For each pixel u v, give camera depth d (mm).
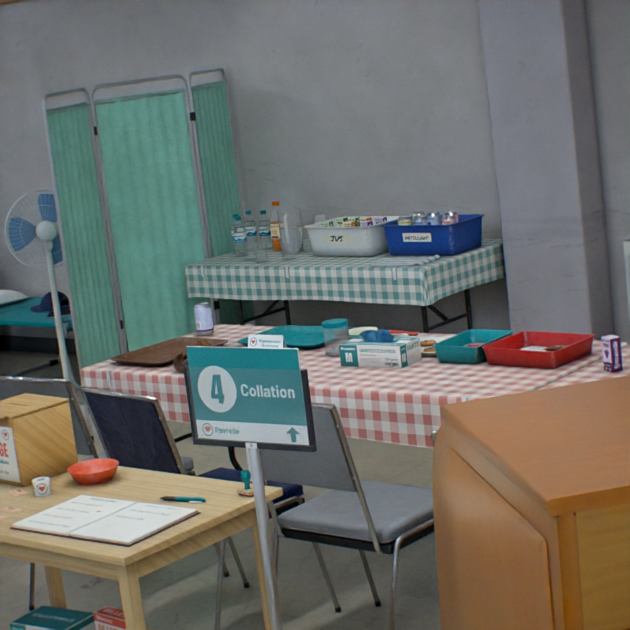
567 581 1918
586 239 7248
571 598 1923
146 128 8092
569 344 5104
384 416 4891
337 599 5248
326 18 8166
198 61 8806
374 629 4948
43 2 9513
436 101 7844
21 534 3852
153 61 9028
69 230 7634
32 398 4428
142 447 4800
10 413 4273
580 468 2000
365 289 7337
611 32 7135
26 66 9738
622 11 7074
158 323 8253
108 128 7997
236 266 7835
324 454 4402
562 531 1905
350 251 7688
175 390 5467
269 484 5036
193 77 8857
